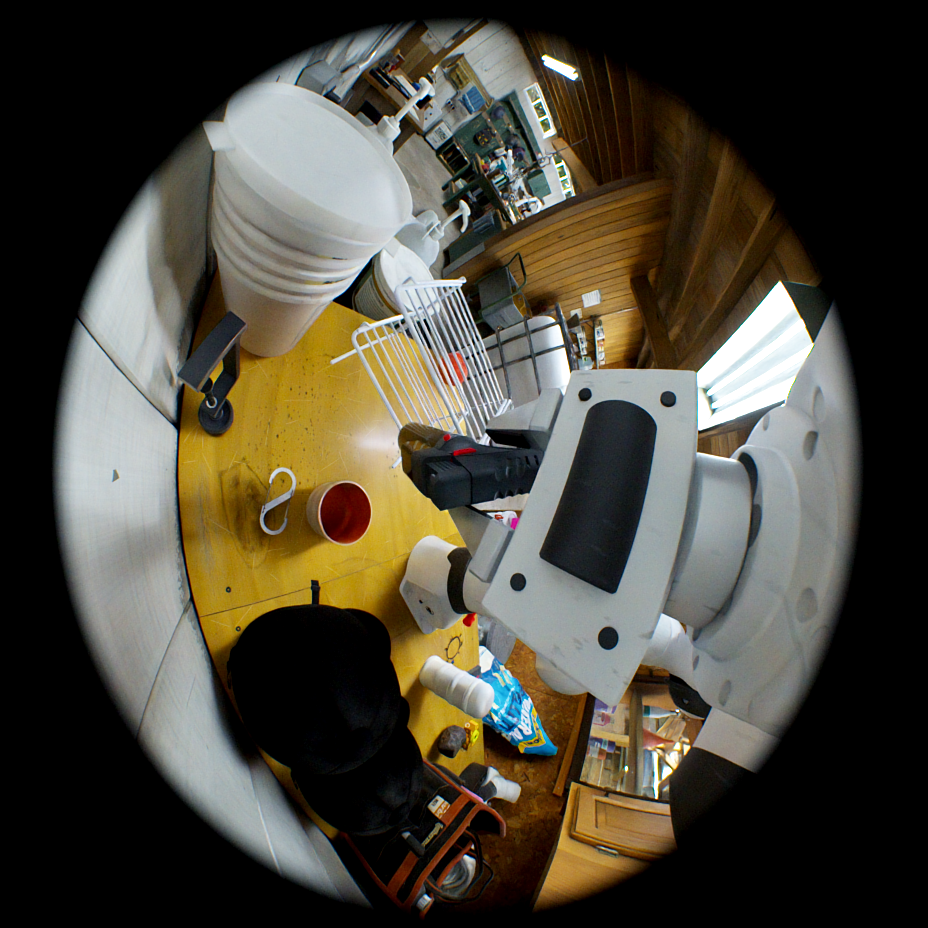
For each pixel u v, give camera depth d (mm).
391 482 415
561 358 1183
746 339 451
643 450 52
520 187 2971
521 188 3042
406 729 269
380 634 328
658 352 1724
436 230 389
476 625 621
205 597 145
